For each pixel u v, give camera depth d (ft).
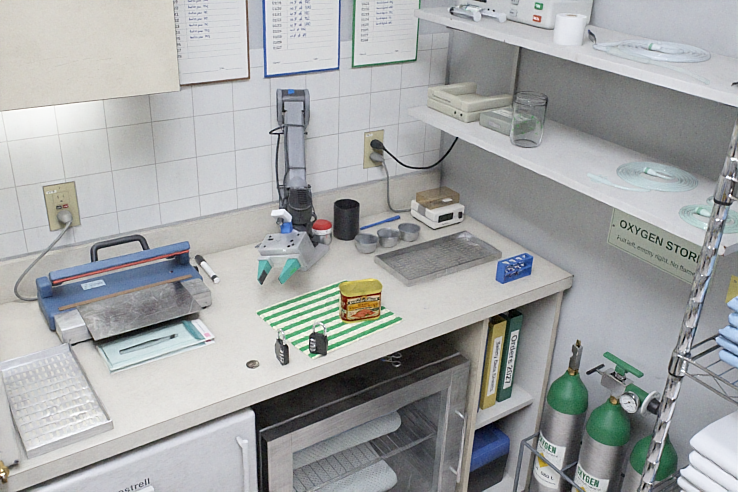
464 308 5.958
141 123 5.820
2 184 5.395
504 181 7.152
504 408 7.099
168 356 5.173
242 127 6.348
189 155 6.163
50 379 4.876
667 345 5.960
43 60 4.261
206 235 6.495
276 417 5.561
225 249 6.666
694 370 5.796
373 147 7.193
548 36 5.324
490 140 5.819
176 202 6.261
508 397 7.230
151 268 5.967
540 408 7.277
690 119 5.356
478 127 6.116
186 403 4.730
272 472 5.474
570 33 4.998
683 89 4.263
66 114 5.465
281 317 5.675
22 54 4.186
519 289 6.284
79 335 5.215
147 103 5.786
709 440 4.377
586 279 6.538
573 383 6.330
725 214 3.755
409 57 7.045
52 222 5.715
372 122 7.138
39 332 5.363
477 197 7.542
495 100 6.284
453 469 6.776
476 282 6.357
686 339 4.091
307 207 5.636
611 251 6.233
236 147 6.389
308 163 6.890
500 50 6.814
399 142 7.433
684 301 5.735
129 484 4.625
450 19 5.814
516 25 5.681
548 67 6.374
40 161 5.487
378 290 5.588
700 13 5.118
